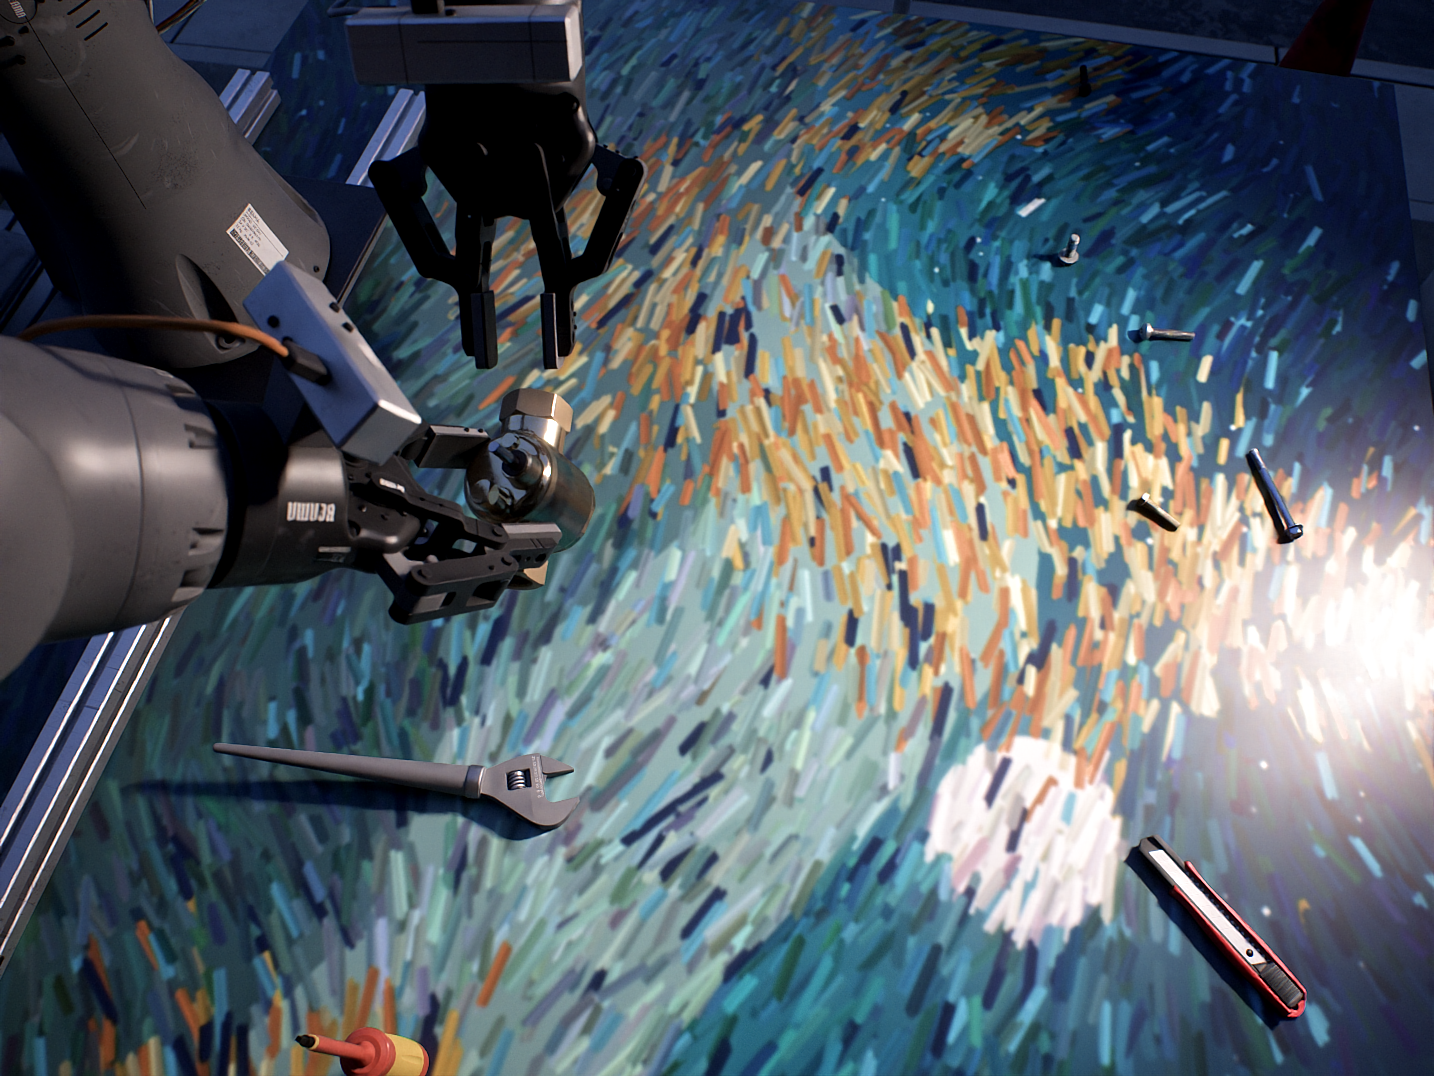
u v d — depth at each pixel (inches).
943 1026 29.42
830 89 48.12
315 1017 29.91
